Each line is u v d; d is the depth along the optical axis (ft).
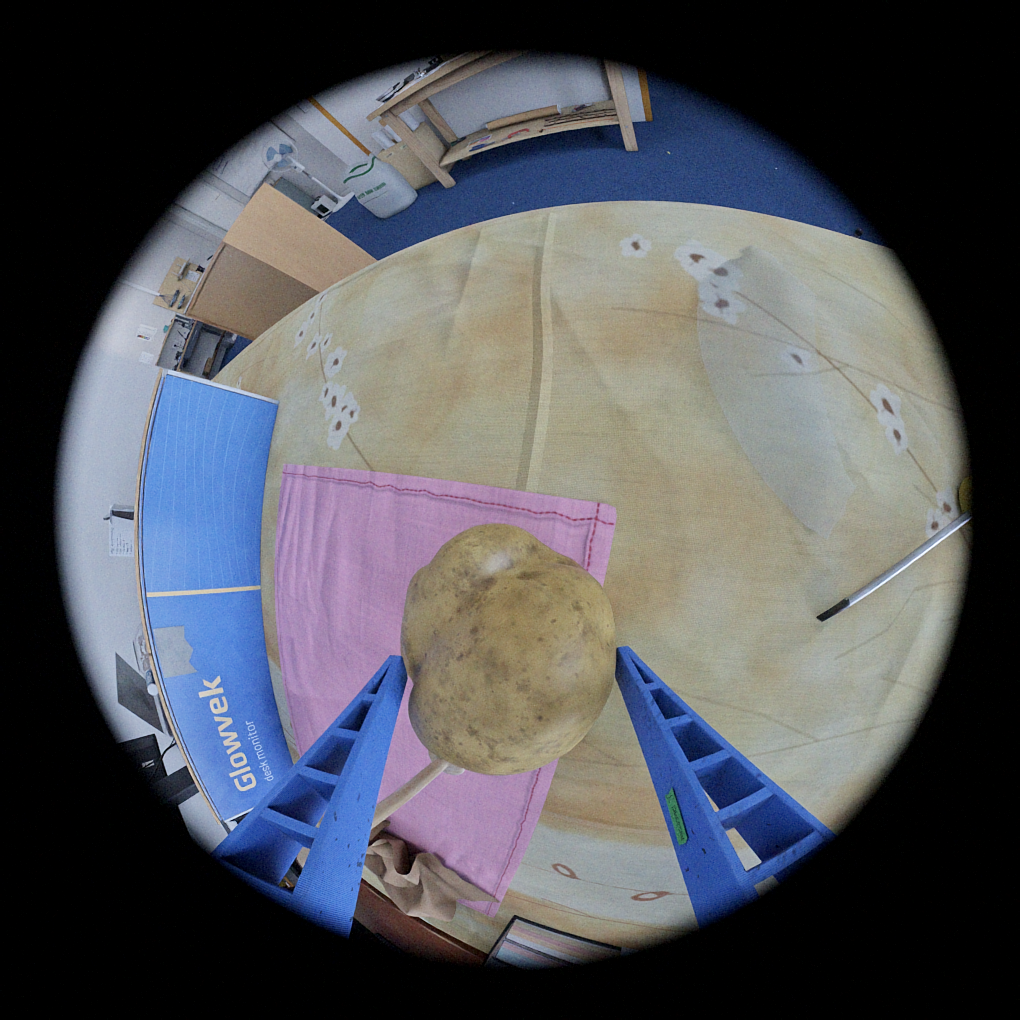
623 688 0.268
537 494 0.431
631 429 0.387
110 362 1.293
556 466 0.425
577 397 0.418
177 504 0.504
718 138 1.920
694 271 0.344
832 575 0.261
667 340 0.368
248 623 0.720
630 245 0.383
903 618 0.185
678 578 0.354
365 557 0.553
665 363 0.370
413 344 0.550
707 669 0.326
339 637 0.588
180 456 0.499
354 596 0.566
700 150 2.114
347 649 0.576
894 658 0.183
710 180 2.151
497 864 0.408
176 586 0.494
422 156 3.127
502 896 0.391
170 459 0.470
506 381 0.463
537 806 0.393
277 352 0.854
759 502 0.316
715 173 2.093
